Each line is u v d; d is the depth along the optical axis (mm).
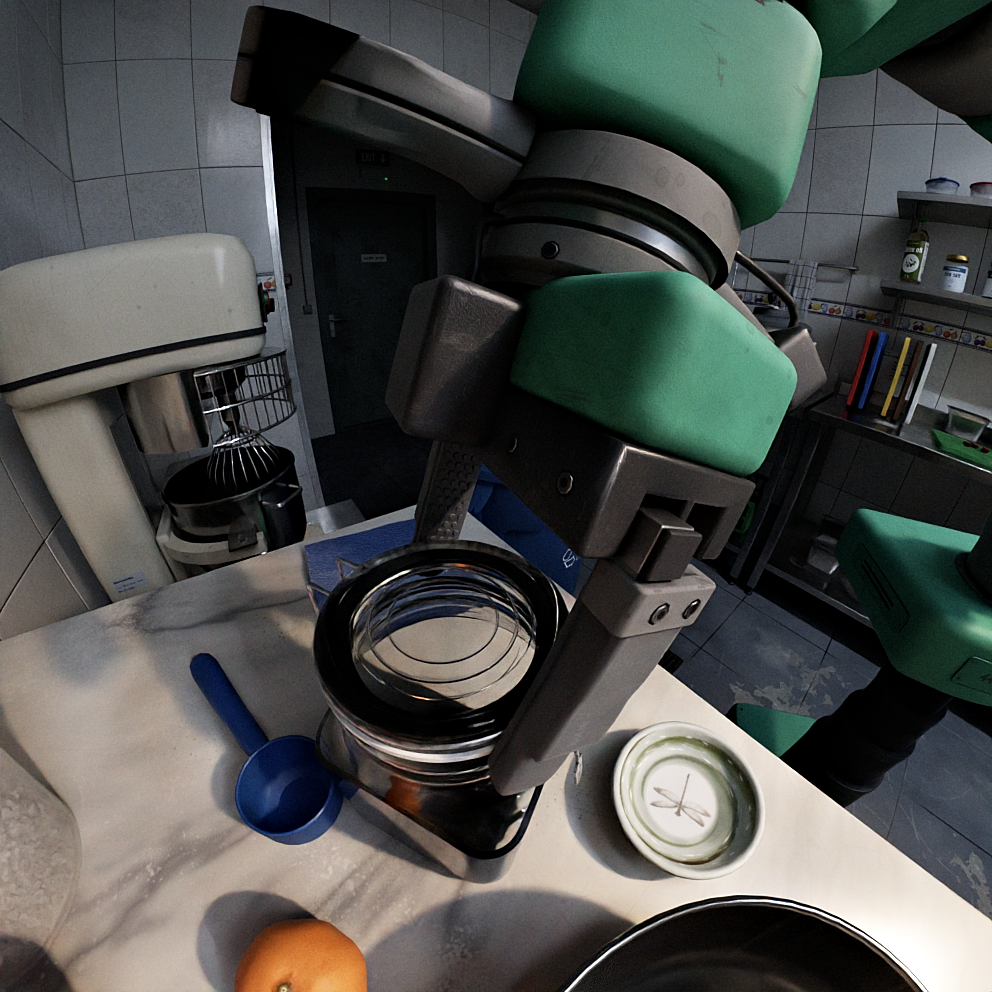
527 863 164
